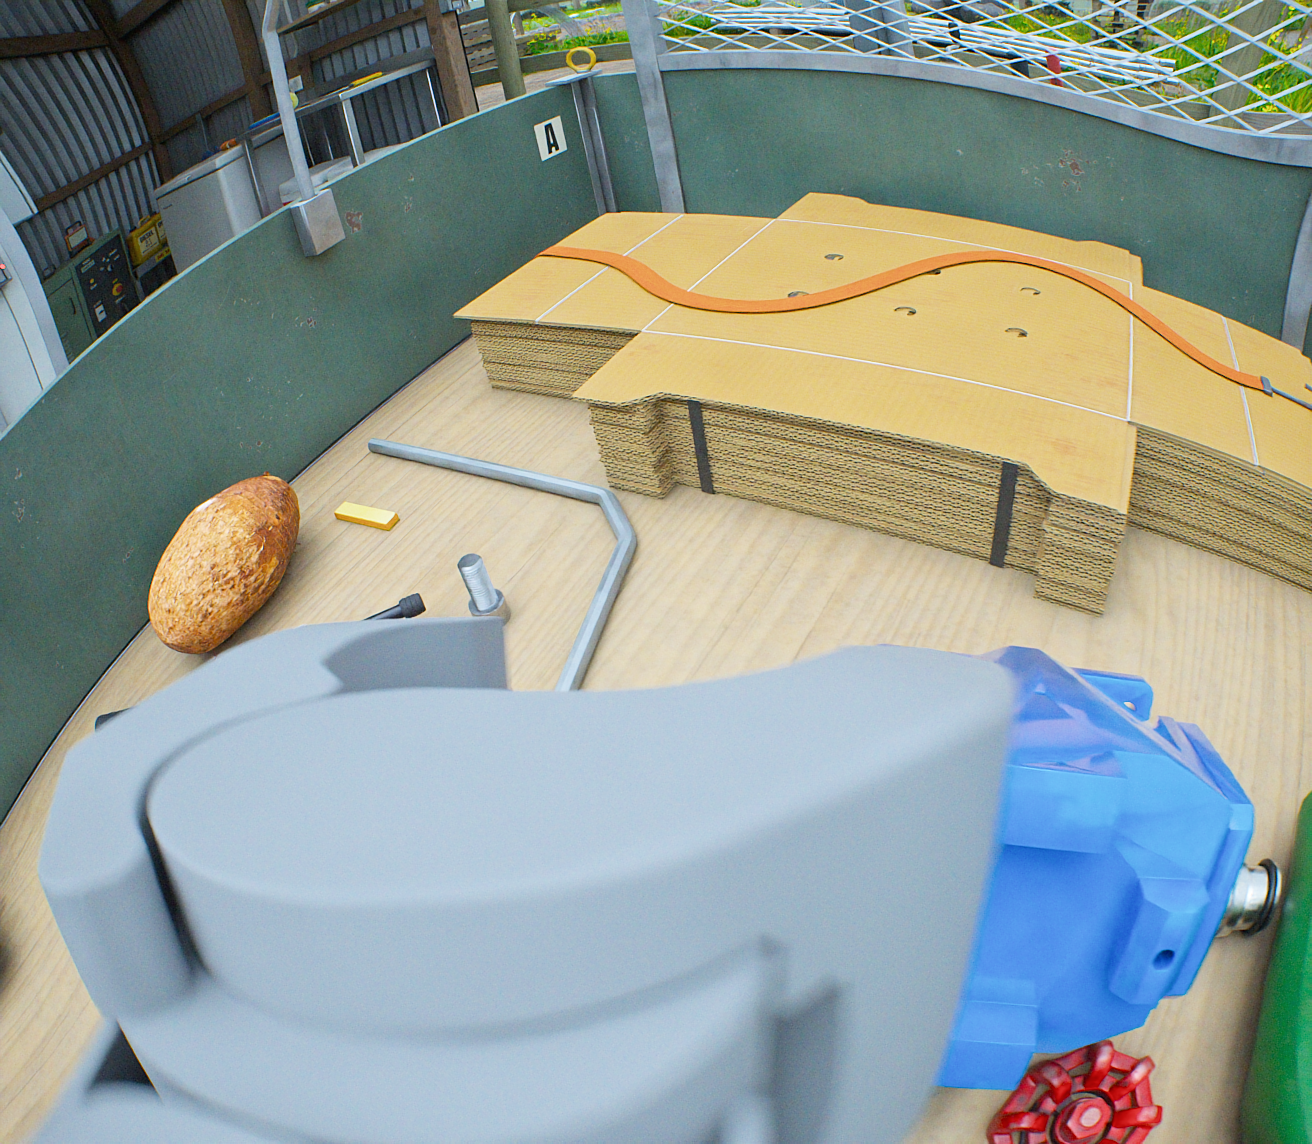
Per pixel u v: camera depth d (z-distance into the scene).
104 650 0.709
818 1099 0.080
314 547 0.791
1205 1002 0.354
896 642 0.595
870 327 0.709
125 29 2.585
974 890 0.093
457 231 0.978
